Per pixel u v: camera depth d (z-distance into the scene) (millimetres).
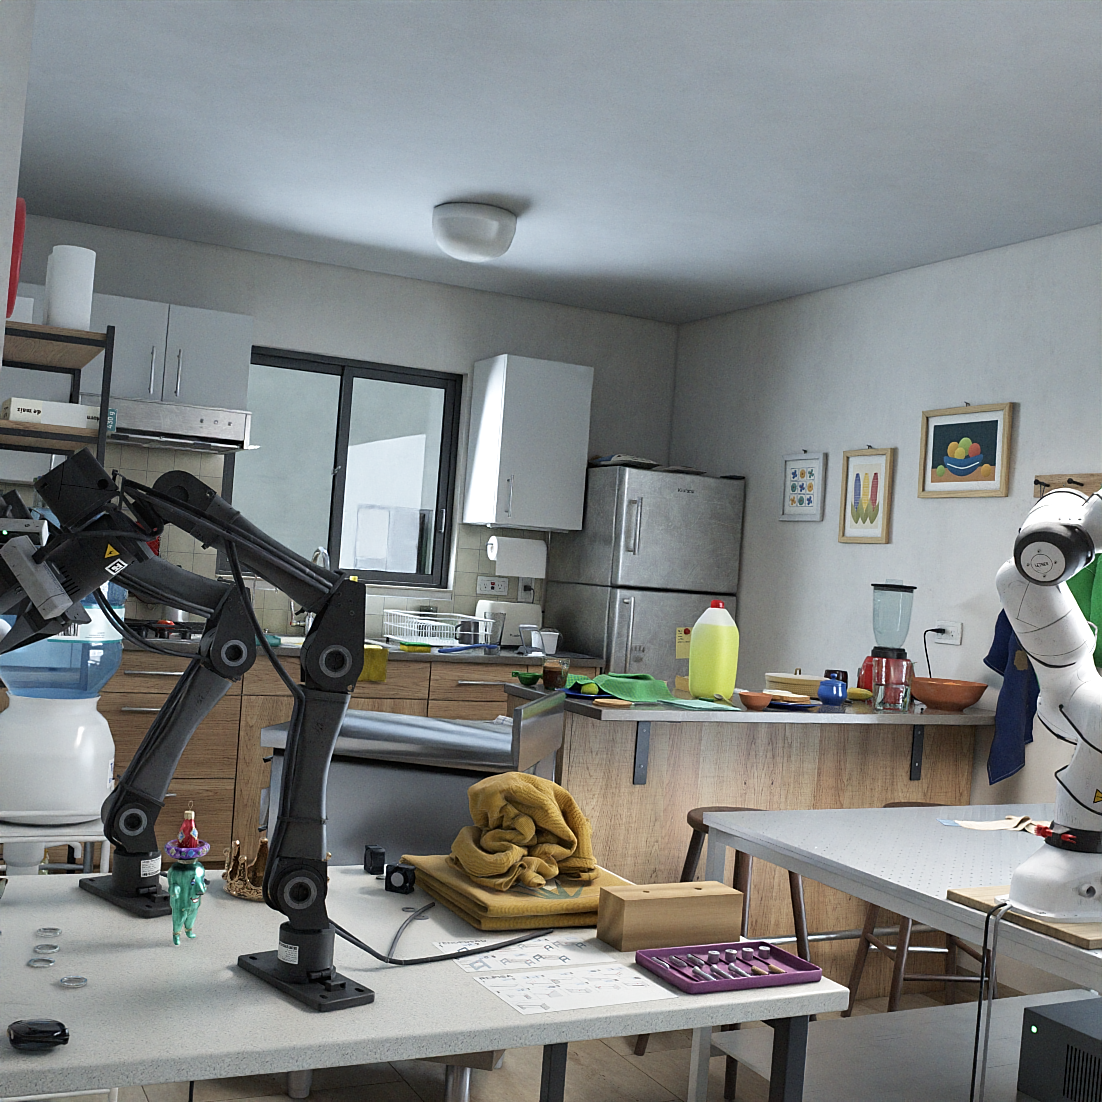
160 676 4431
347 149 3722
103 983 1448
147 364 4617
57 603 1353
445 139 3571
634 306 5655
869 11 2564
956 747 4141
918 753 4062
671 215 4169
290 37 2918
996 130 3167
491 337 5579
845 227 4148
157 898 1749
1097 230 3876
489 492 5300
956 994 4107
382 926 1765
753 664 5295
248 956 1552
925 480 4461
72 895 1790
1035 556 2027
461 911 1845
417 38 2877
